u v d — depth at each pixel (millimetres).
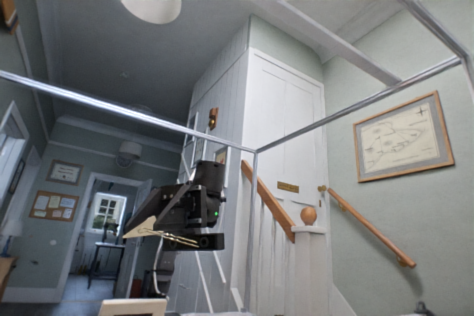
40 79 3060
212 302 1651
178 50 2886
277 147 2059
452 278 1346
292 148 2132
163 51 2921
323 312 1040
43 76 3144
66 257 4168
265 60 2263
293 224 1244
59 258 4136
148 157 5343
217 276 1681
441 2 1774
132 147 3895
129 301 560
